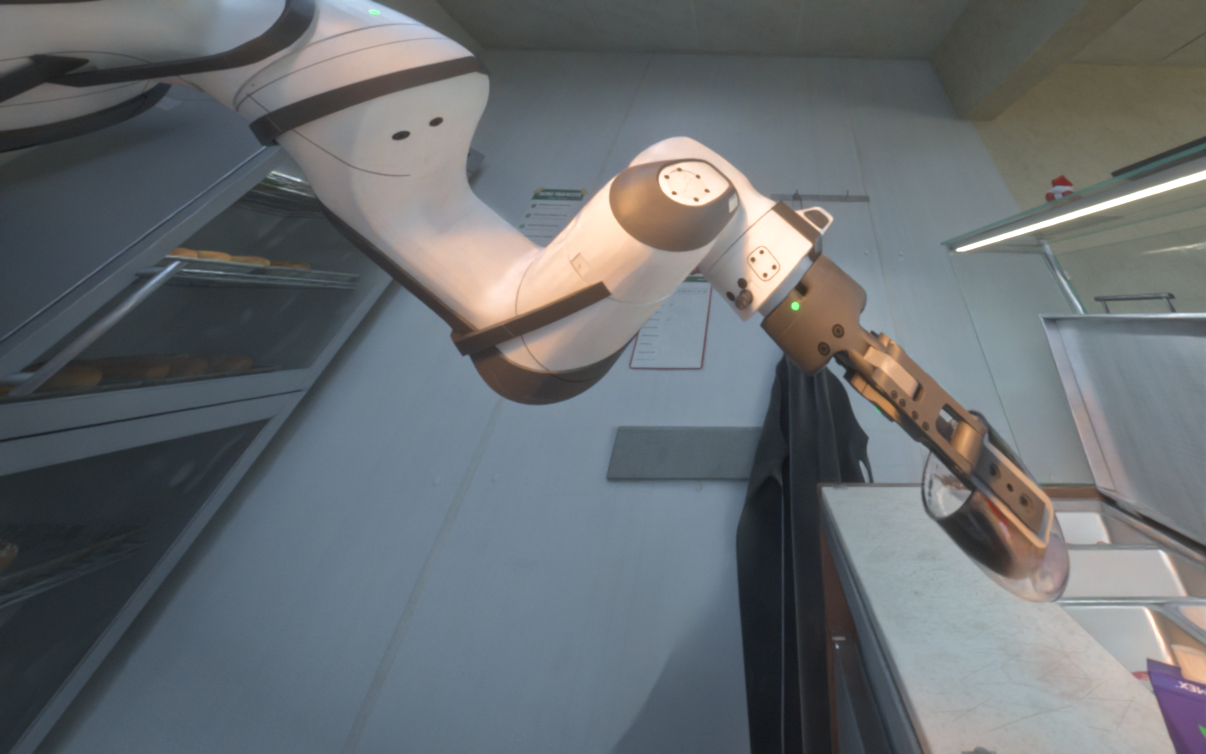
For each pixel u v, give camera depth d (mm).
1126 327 818
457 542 852
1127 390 789
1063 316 944
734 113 1951
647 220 219
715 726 697
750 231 281
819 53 2322
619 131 1826
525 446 975
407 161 233
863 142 1824
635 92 2050
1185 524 648
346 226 224
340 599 789
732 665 746
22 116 195
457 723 692
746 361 1131
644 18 2069
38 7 171
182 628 757
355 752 669
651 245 212
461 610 784
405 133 227
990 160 1763
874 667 417
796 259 268
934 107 2036
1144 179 589
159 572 754
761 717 699
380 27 246
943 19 2052
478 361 211
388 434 984
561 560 837
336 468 934
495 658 743
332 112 208
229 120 972
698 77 2170
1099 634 479
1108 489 773
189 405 783
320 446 963
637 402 1050
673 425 1015
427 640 756
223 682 715
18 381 581
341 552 836
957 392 1090
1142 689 354
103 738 671
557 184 1587
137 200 792
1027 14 1500
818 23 2091
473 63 262
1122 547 625
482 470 940
